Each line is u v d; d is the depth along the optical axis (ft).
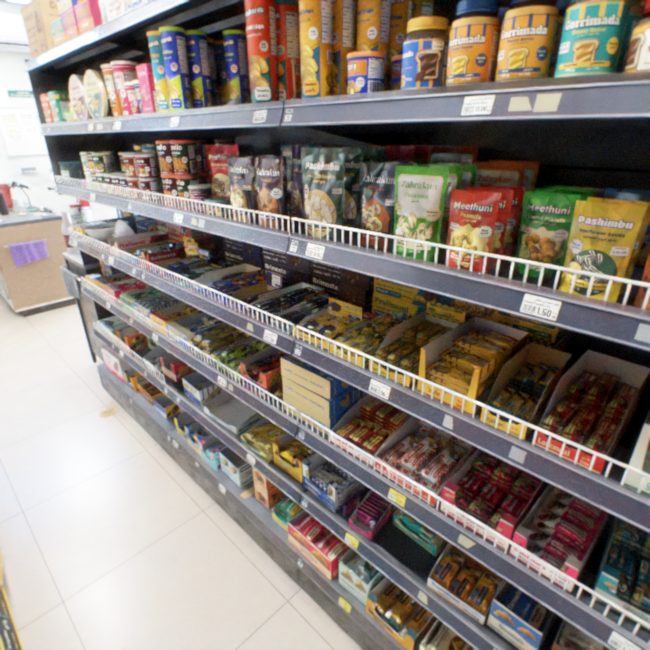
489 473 3.445
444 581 3.654
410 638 3.962
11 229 12.396
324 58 2.883
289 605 5.100
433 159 3.620
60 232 13.335
